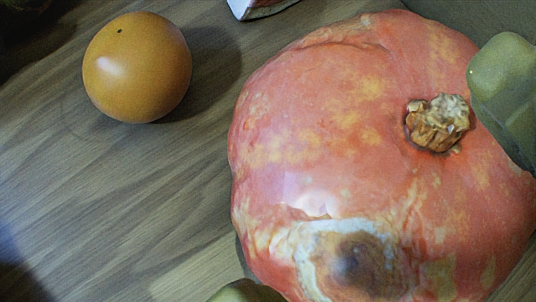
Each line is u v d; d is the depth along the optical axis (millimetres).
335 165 167
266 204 176
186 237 249
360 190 162
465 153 173
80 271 237
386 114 175
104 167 264
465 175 169
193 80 292
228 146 207
